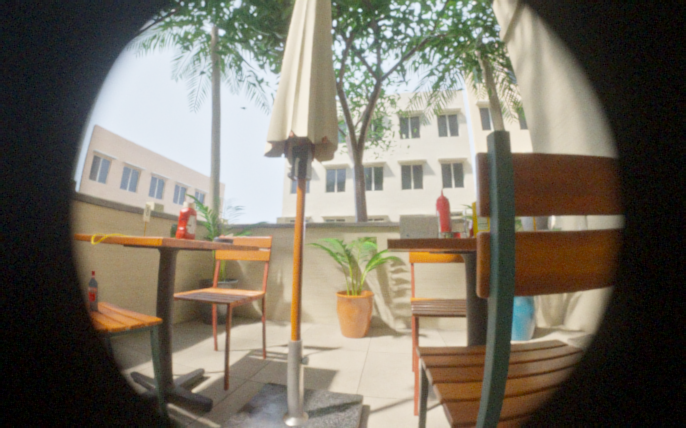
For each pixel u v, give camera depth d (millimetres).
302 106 912
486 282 253
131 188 13986
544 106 2254
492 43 5218
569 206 245
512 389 376
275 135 900
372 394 1124
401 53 5451
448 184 13081
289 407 826
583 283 240
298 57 981
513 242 235
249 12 4206
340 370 1392
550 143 2223
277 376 1287
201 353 1510
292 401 825
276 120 913
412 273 1442
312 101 913
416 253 1462
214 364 1368
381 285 2382
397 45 5043
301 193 975
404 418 921
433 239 577
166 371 942
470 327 778
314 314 2446
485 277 253
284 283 2559
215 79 6104
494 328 235
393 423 890
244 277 2652
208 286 2184
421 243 580
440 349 605
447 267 2303
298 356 860
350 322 1972
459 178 13031
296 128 906
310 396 997
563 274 243
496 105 5690
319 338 1967
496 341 233
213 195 5702
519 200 252
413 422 889
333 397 994
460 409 339
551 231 248
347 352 1677
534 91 2400
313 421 820
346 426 795
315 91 970
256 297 1451
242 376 1254
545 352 515
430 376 463
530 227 704
